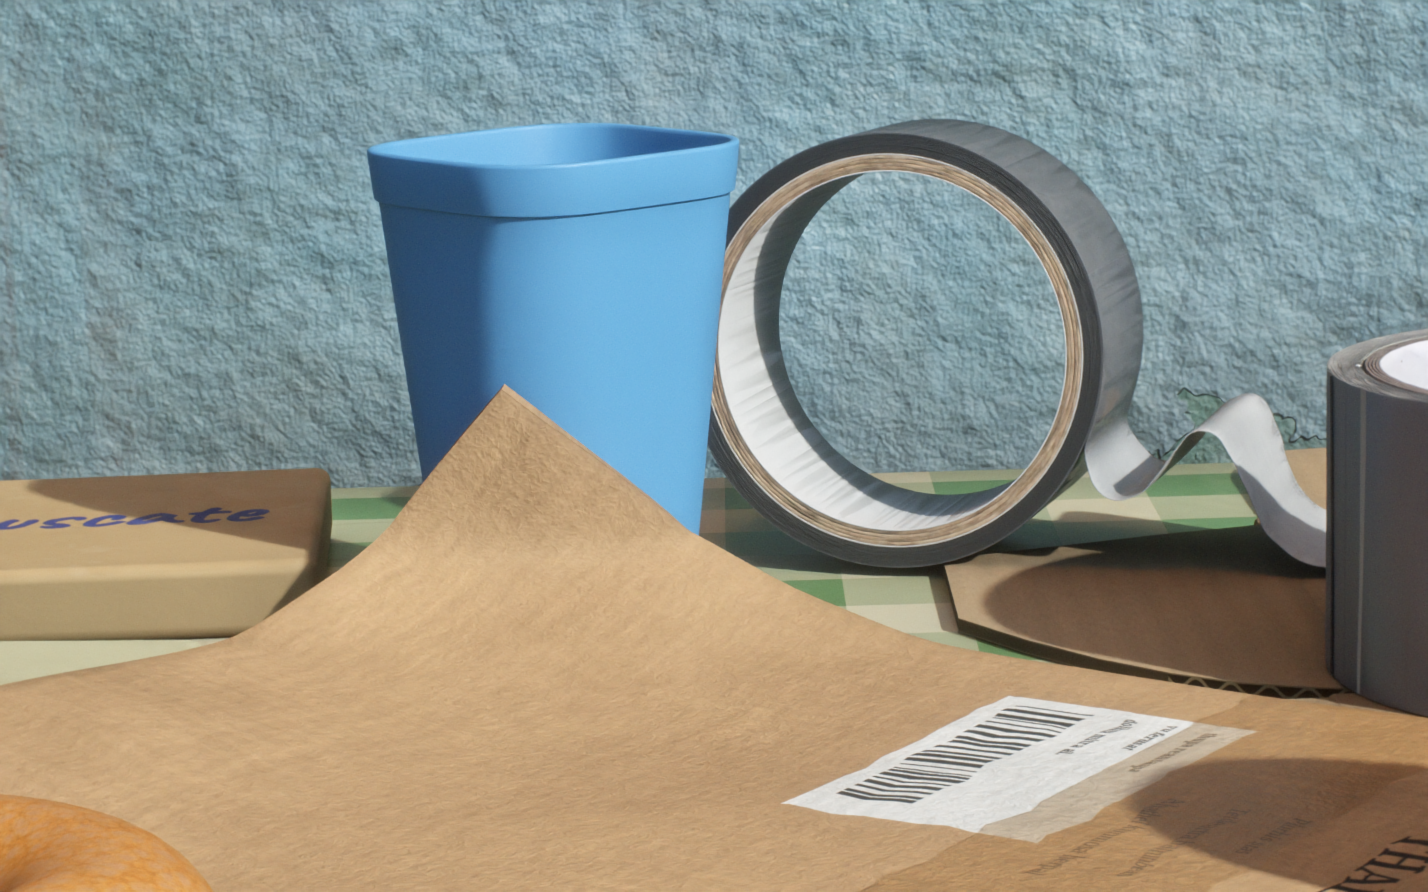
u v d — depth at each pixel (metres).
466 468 0.727
